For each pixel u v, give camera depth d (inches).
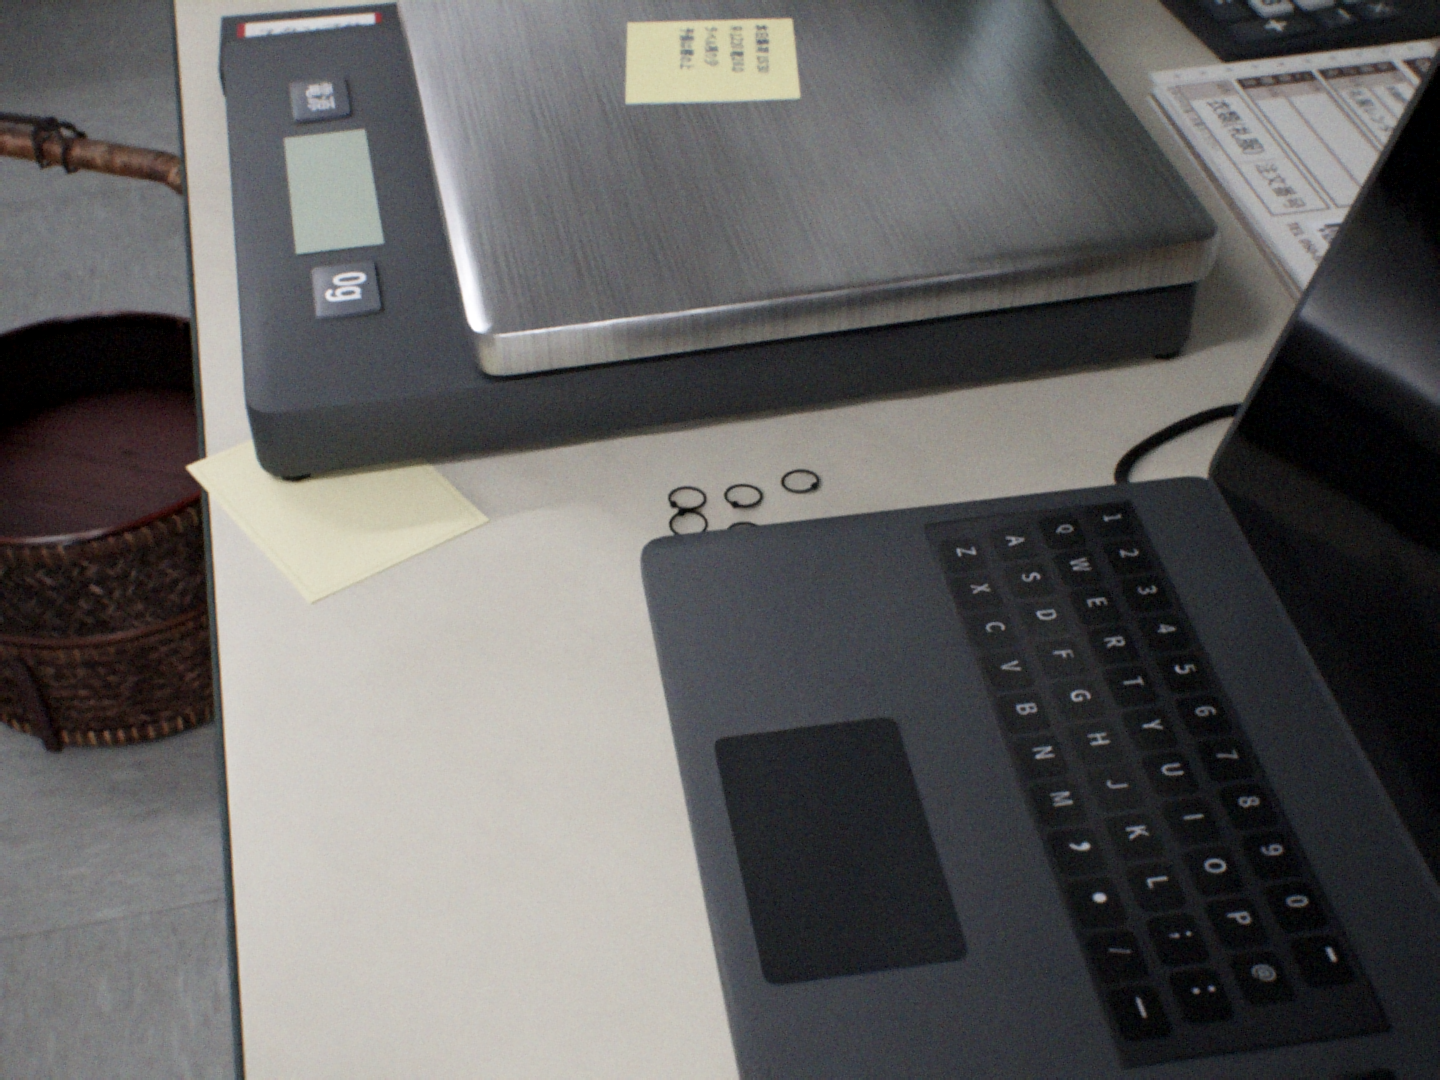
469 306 31.32
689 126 35.40
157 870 71.57
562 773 27.24
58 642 71.85
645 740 27.67
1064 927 24.46
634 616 29.56
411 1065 23.80
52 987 67.86
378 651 29.11
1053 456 32.19
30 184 107.22
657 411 32.44
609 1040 24.00
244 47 40.01
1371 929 24.36
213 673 28.88
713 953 24.93
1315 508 28.04
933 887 24.95
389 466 32.29
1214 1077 22.84
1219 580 29.11
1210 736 26.72
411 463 32.34
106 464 77.43
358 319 32.83
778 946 24.31
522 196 33.73
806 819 25.82
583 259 32.25
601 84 36.60
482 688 28.50
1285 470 28.84
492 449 32.62
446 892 25.74
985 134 34.99
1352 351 27.70
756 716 27.23
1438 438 25.73
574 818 26.63
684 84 36.46
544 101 36.16
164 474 76.90
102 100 113.98
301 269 33.97
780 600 28.97
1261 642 28.12
